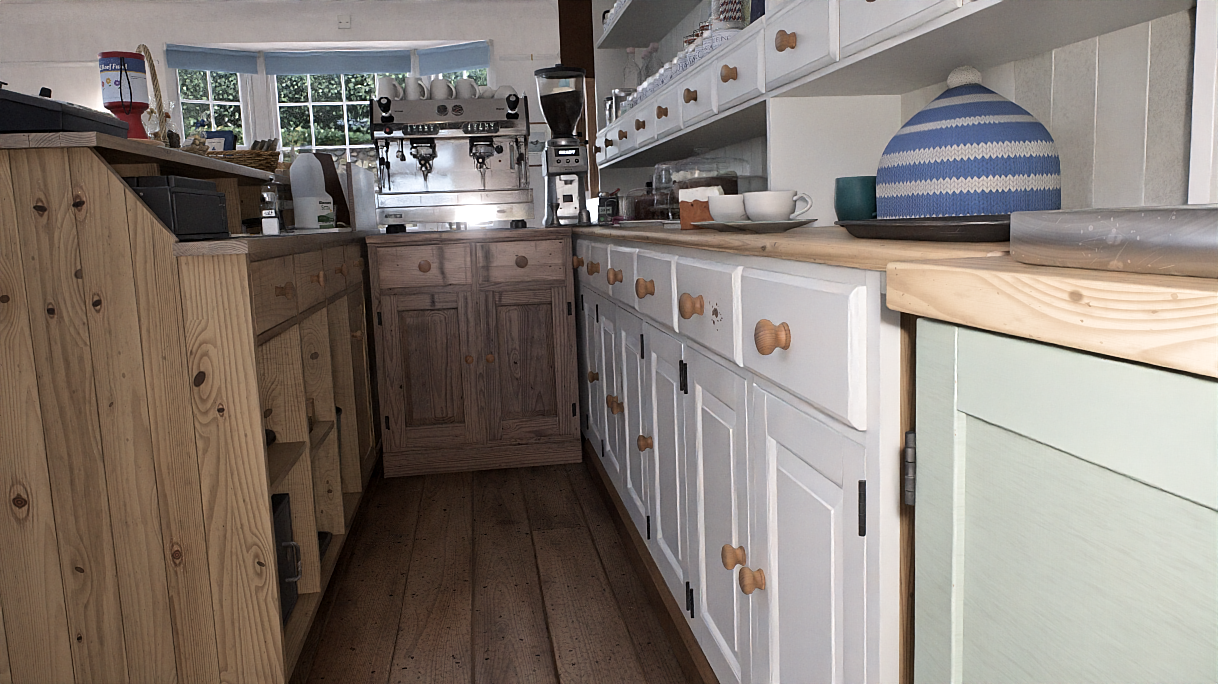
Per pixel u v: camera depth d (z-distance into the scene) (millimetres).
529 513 2942
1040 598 496
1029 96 1352
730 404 1459
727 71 1861
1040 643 498
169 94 7653
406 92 3409
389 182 3507
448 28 7904
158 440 1624
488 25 7949
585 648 2003
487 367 3418
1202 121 711
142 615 1659
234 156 3175
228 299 1611
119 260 1577
